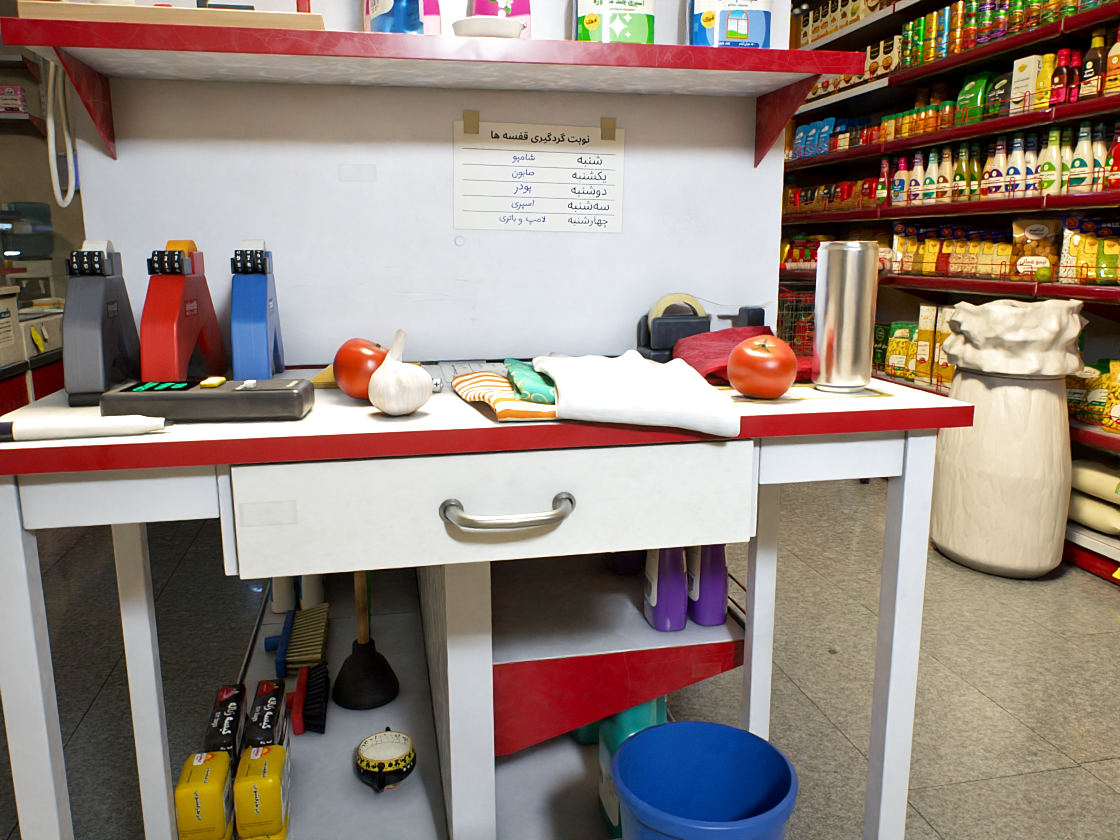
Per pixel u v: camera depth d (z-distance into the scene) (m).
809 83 0.974
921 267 3.707
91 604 2.630
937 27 3.475
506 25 0.865
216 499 0.712
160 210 0.998
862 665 2.225
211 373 1.007
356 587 1.759
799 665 2.227
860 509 3.534
